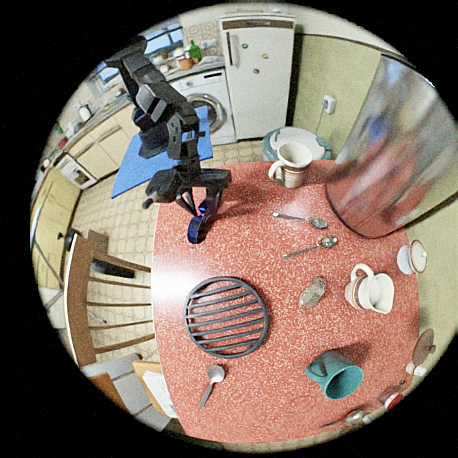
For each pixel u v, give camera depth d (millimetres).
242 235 338
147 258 1074
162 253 327
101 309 869
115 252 1094
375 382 173
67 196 1115
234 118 1159
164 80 149
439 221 208
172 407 298
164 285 299
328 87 566
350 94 435
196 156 247
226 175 252
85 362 114
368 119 155
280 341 253
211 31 557
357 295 225
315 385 202
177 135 195
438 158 80
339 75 433
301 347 245
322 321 263
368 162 191
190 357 237
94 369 269
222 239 336
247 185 387
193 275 308
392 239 318
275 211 357
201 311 279
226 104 1047
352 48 248
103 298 916
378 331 235
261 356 241
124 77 163
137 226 1186
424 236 267
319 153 614
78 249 227
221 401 190
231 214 358
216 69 717
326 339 247
